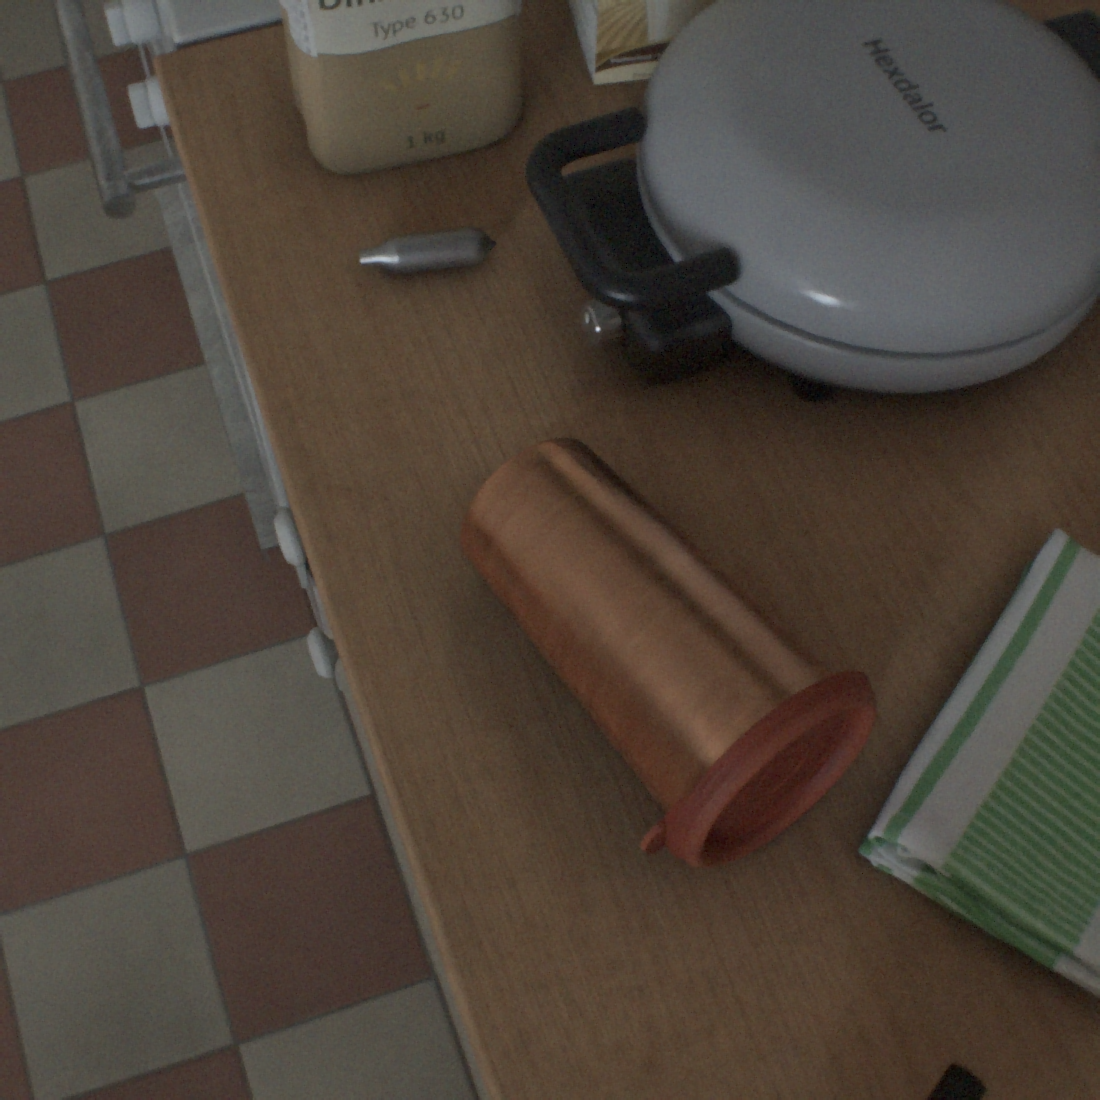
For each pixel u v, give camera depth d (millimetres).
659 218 649
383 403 659
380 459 644
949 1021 524
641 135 647
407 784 568
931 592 614
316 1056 1375
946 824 537
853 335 603
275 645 1595
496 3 661
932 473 645
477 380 666
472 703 586
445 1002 1404
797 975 532
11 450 1719
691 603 521
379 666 593
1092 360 679
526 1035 520
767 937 539
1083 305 630
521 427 653
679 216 624
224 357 1455
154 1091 1354
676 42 665
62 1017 1387
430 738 578
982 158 608
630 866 553
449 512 630
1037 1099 510
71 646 1590
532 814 563
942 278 589
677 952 536
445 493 635
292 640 1599
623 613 524
